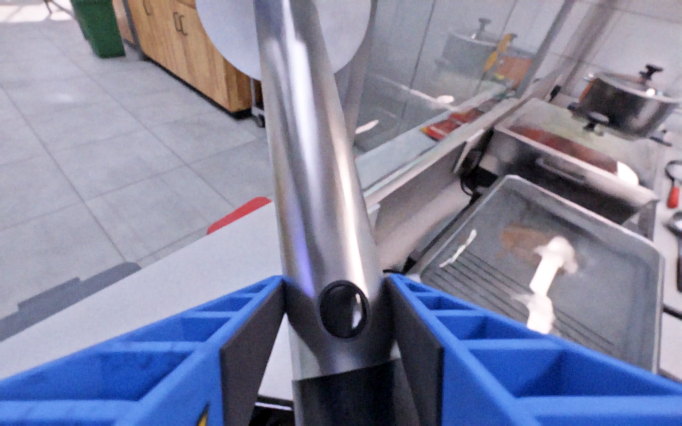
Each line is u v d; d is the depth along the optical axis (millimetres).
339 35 164
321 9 148
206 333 58
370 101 2209
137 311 421
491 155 685
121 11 3136
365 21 158
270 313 74
